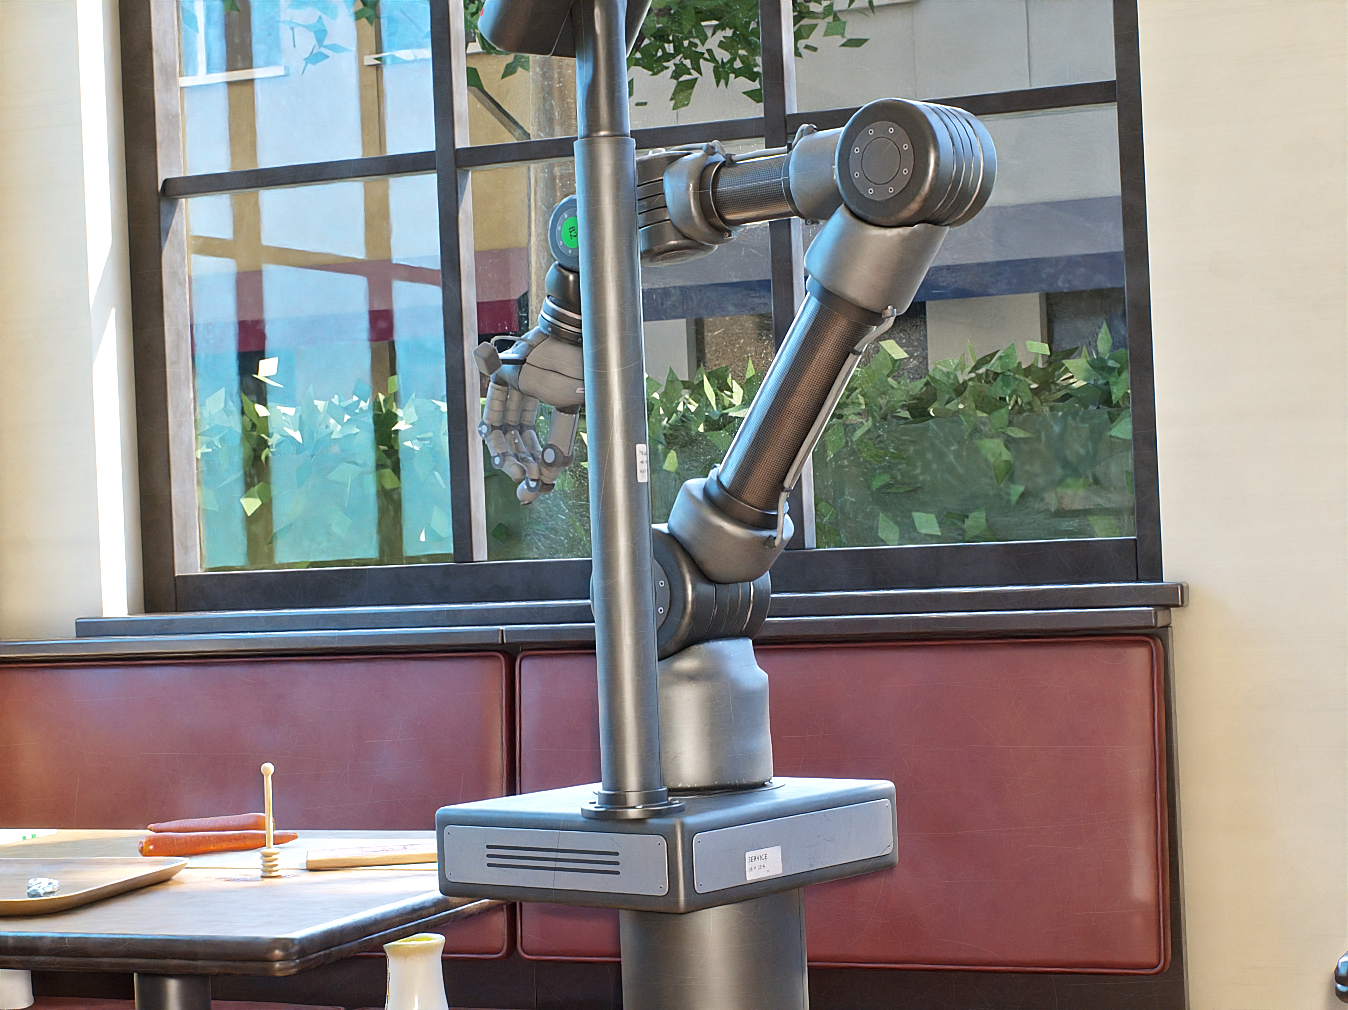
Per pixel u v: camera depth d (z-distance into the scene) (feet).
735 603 8.279
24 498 12.946
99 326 12.854
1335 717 10.636
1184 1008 10.775
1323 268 10.634
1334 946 10.647
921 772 10.986
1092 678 10.762
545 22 7.793
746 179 8.094
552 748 11.637
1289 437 10.691
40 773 12.588
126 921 8.035
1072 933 10.711
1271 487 10.720
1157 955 10.603
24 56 12.918
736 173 8.130
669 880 7.582
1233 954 10.797
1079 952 10.703
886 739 11.050
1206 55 10.798
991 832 10.860
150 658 12.465
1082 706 10.761
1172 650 10.834
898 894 10.986
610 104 7.730
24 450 12.943
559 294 8.526
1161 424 10.882
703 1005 8.075
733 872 7.720
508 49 7.804
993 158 7.814
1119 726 10.707
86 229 12.797
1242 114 10.747
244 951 7.599
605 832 7.722
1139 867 10.640
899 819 11.019
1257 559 10.744
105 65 12.990
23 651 12.622
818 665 11.198
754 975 8.098
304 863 9.221
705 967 8.075
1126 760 10.688
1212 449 10.806
